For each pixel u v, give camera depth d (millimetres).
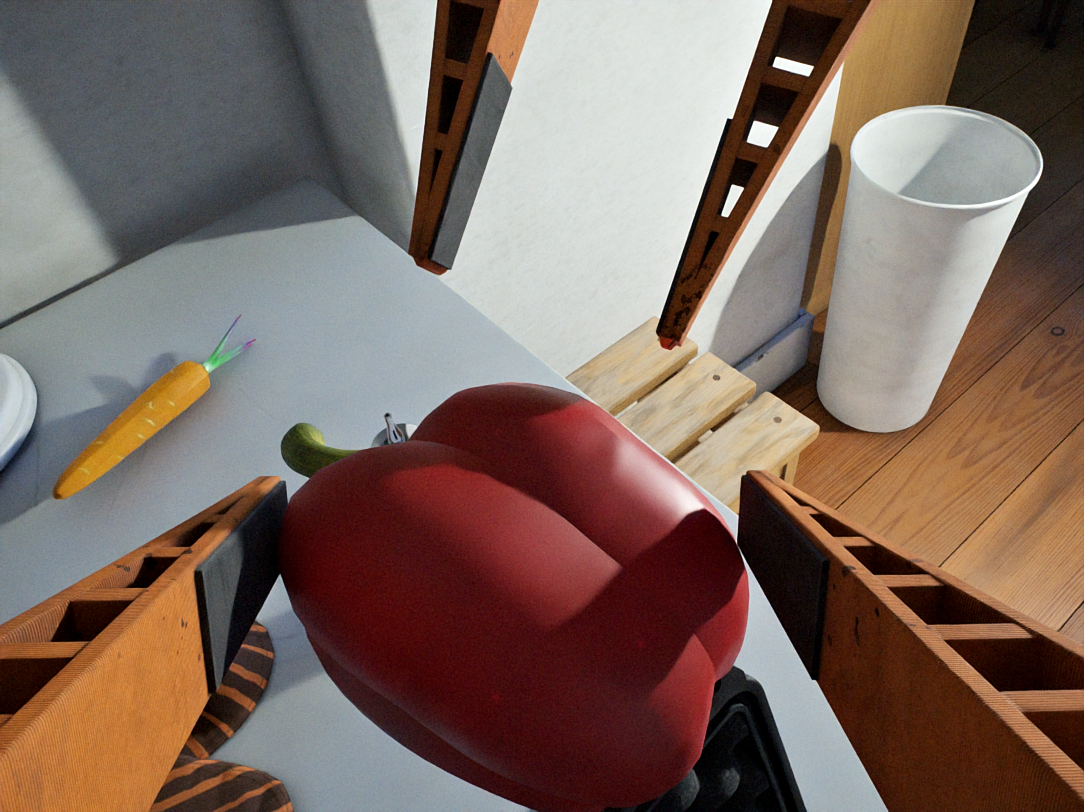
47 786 76
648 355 966
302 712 484
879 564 117
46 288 770
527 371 642
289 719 482
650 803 245
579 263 1004
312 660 504
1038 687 91
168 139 768
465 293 904
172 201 802
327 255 760
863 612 103
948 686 83
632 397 936
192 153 789
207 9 728
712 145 1047
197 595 112
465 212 179
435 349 667
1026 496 1370
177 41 727
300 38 773
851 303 1309
